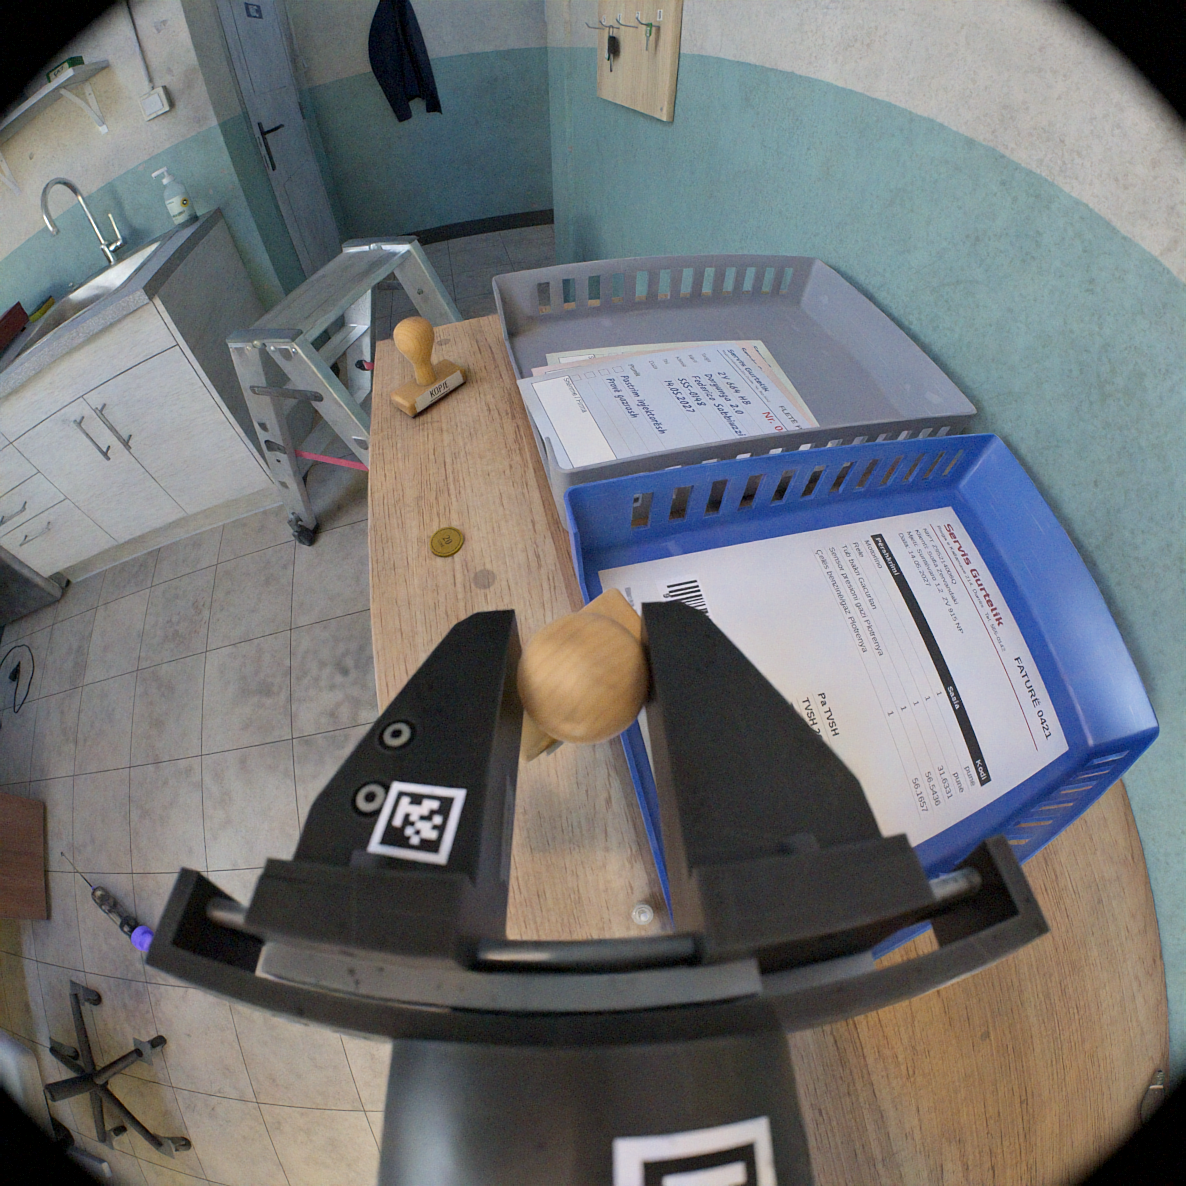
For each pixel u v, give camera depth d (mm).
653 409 350
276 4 801
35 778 959
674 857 78
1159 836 178
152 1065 568
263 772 1061
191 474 1146
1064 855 201
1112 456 206
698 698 94
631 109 689
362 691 1174
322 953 54
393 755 85
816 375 392
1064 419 237
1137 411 176
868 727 246
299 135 1340
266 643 1230
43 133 376
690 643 108
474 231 2453
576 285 389
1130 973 147
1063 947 172
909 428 293
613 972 65
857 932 52
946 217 263
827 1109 149
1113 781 163
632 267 384
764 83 364
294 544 1389
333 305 738
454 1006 50
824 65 276
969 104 179
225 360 1013
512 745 105
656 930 205
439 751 86
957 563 298
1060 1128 101
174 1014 712
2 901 586
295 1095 666
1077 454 235
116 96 442
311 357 708
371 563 301
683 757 83
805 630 274
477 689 99
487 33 1384
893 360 362
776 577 290
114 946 767
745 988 50
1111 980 149
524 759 153
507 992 52
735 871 58
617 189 913
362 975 52
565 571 298
